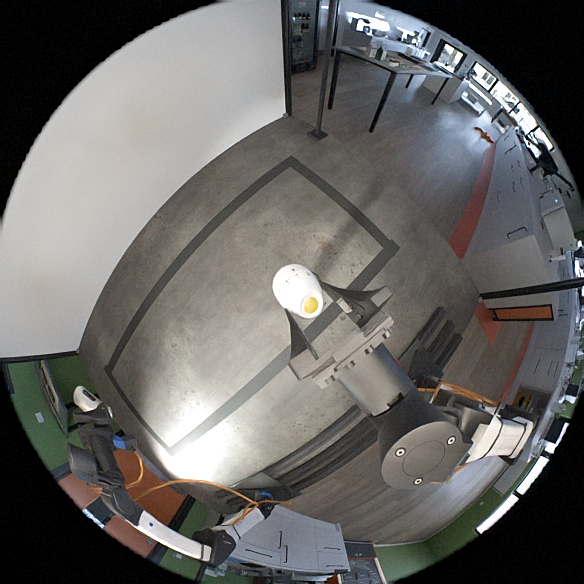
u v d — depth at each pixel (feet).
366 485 3.966
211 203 1.941
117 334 1.825
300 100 5.004
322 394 1.790
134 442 0.789
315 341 1.831
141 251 1.905
